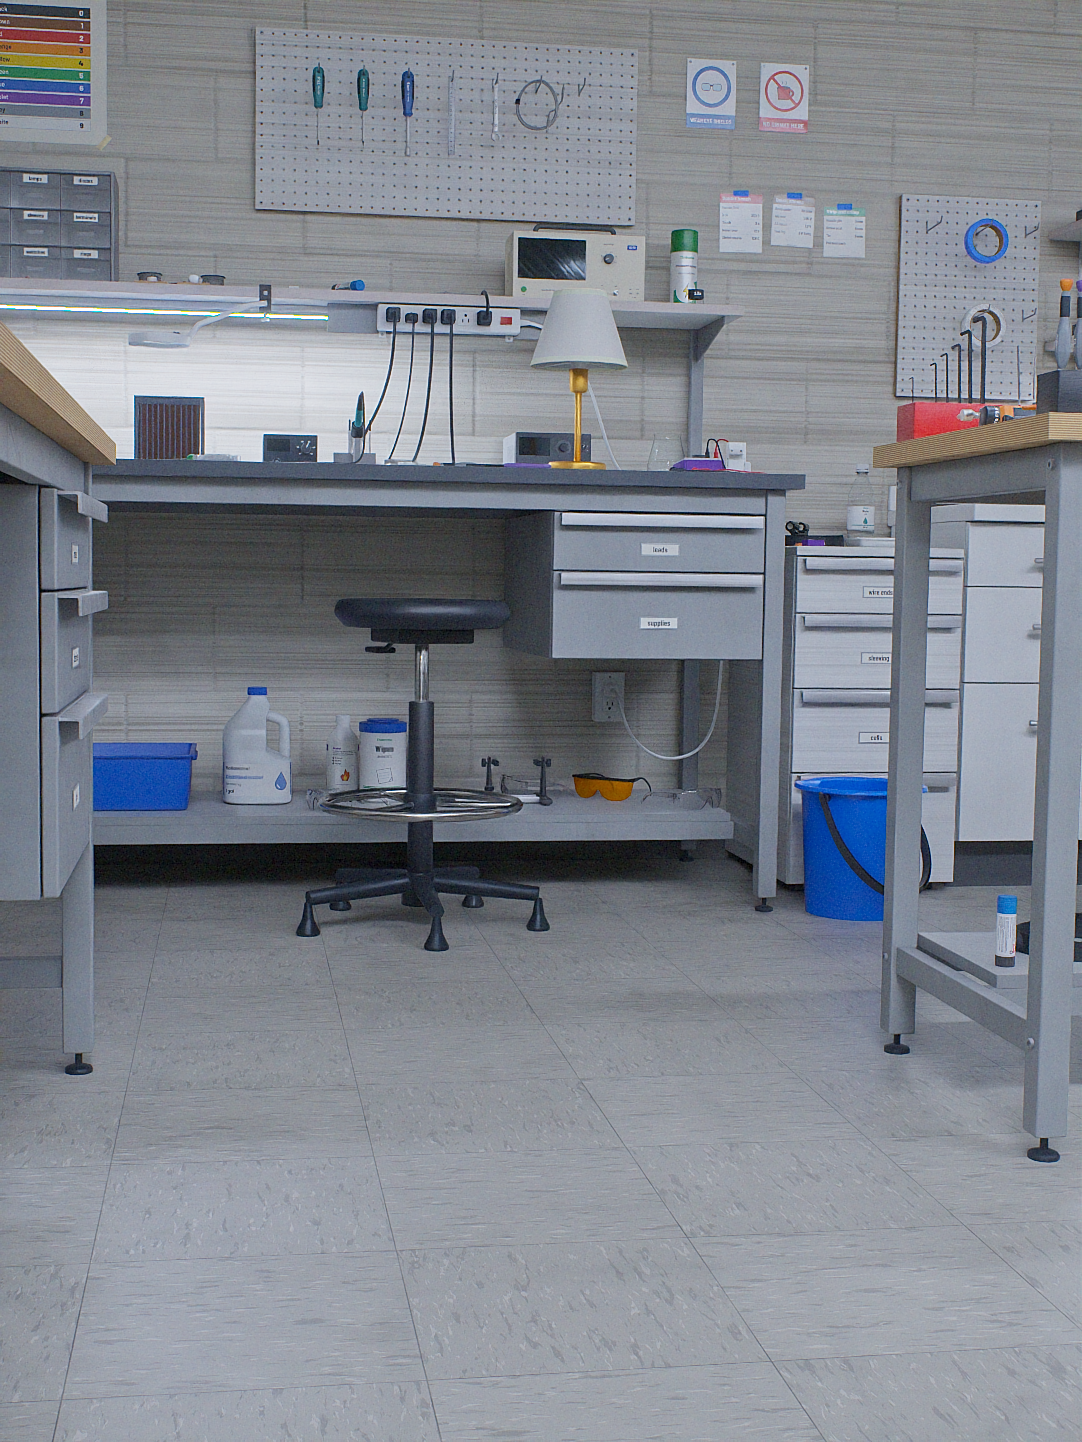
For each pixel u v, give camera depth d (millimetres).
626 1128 2283
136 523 4225
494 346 4321
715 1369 1590
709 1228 1935
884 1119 2336
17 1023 2766
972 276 4464
